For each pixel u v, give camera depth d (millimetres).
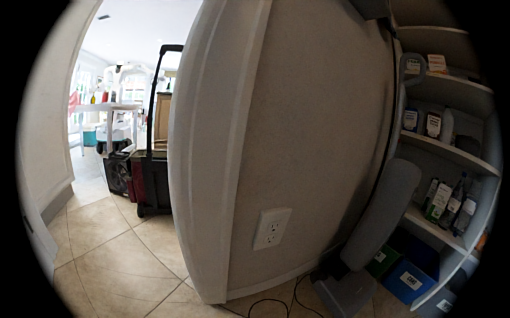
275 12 145
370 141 390
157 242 509
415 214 334
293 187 273
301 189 286
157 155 749
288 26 163
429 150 385
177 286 335
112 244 338
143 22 1095
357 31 226
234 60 138
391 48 358
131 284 229
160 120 1532
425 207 349
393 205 267
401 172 258
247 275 332
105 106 596
